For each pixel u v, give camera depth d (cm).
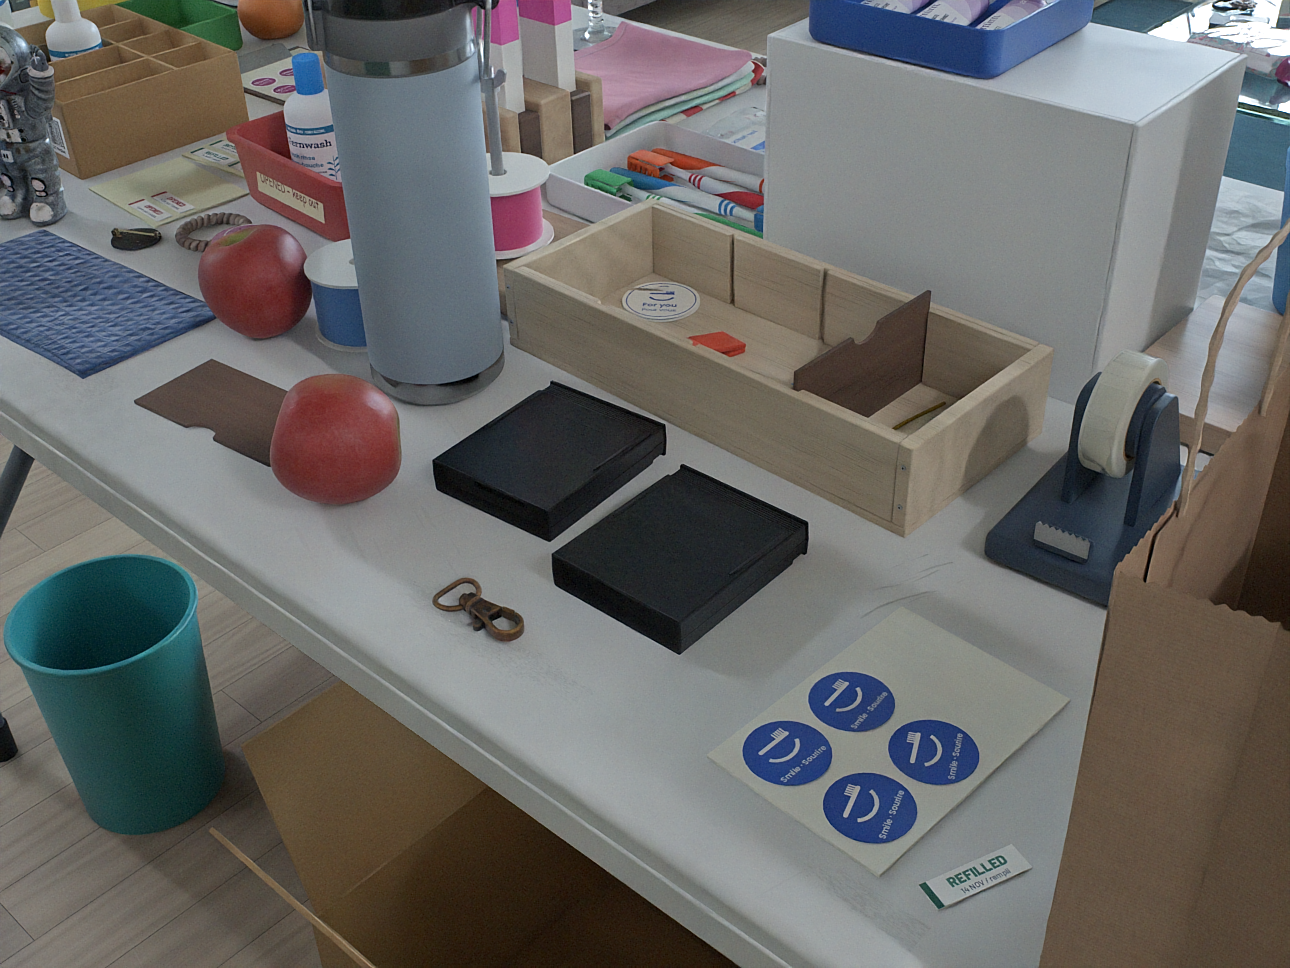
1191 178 81.4
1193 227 84.7
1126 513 70.9
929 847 57.6
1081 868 45.2
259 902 148.5
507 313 89.9
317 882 114.7
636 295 94.1
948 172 82.1
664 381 81.9
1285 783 39.0
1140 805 42.6
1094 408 67.6
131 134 115.8
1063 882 46.0
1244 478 47.9
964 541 73.6
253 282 88.6
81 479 84.9
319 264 90.9
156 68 119.2
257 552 74.5
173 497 78.7
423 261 79.3
